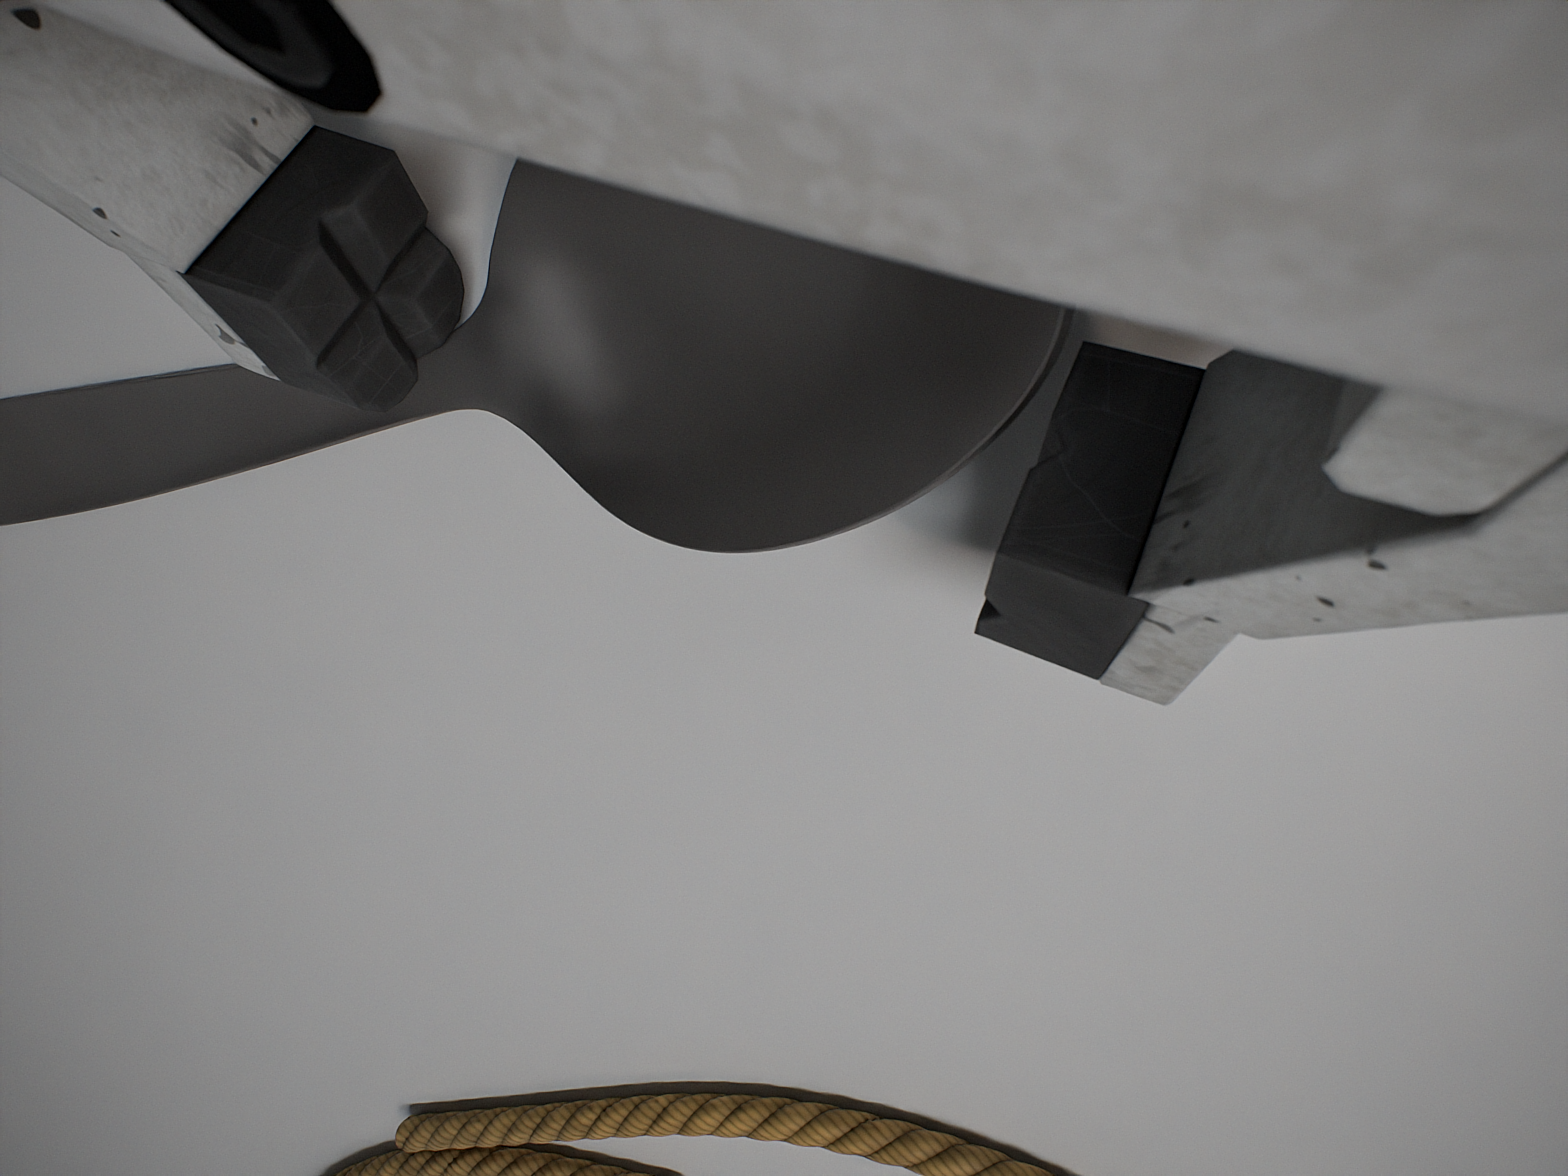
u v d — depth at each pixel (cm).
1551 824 7.9
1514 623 7.5
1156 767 8.8
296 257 7.4
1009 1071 10.5
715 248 8.3
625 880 11.5
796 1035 11.4
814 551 9.2
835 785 10.1
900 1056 11.0
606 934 11.9
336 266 7.7
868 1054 11.1
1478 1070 8.8
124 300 11.1
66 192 6.9
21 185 7.2
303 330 7.6
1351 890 8.6
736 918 11.1
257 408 10.7
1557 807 7.8
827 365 7.9
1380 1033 8.9
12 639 13.9
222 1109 16.3
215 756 13.3
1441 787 8.0
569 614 10.5
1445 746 7.9
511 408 9.4
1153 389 6.1
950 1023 10.6
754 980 11.4
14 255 11.4
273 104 7.8
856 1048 11.2
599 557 10.1
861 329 7.6
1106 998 9.8
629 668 10.5
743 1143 12.4
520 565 10.5
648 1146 13.0
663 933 11.6
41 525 12.9
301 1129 15.8
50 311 11.5
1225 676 8.3
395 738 12.0
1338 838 8.5
